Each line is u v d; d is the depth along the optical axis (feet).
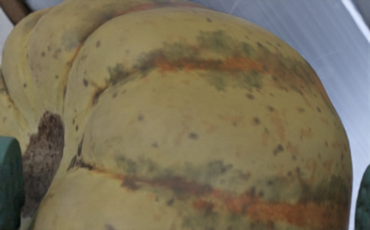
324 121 0.425
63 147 0.440
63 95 0.439
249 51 0.420
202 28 0.413
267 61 0.424
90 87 0.409
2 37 0.719
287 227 0.391
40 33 0.447
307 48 0.727
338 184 0.426
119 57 0.397
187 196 0.368
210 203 0.370
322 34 0.715
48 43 0.440
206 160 0.369
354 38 0.715
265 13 0.703
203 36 0.409
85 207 0.364
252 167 0.377
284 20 0.707
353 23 0.704
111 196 0.365
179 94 0.377
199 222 0.364
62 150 0.444
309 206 0.402
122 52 0.397
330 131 0.427
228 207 0.373
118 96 0.382
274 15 0.704
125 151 0.369
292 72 0.435
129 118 0.372
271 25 0.711
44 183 0.462
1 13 0.700
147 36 0.400
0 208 0.382
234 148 0.373
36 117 0.468
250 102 0.389
